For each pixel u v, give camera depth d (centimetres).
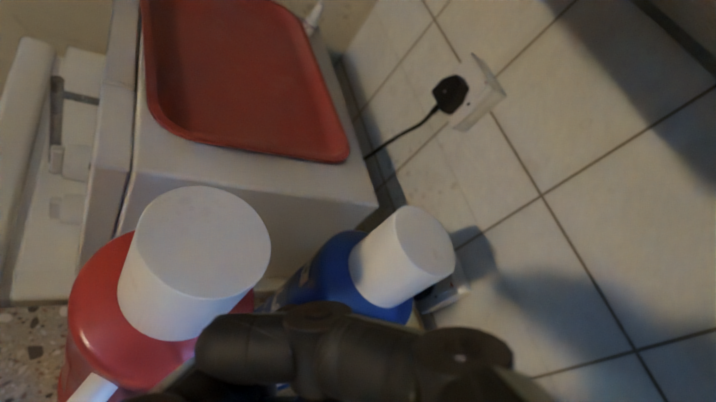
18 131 54.6
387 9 79.0
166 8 48.1
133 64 40.4
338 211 49.7
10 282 45.5
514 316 48.9
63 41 72.7
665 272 36.9
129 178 34.7
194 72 44.5
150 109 35.7
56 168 37.4
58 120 42.2
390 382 6.4
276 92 51.8
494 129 54.6
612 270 40.6
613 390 39.3
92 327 21.1
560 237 45.4
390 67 76.0
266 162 43.5
